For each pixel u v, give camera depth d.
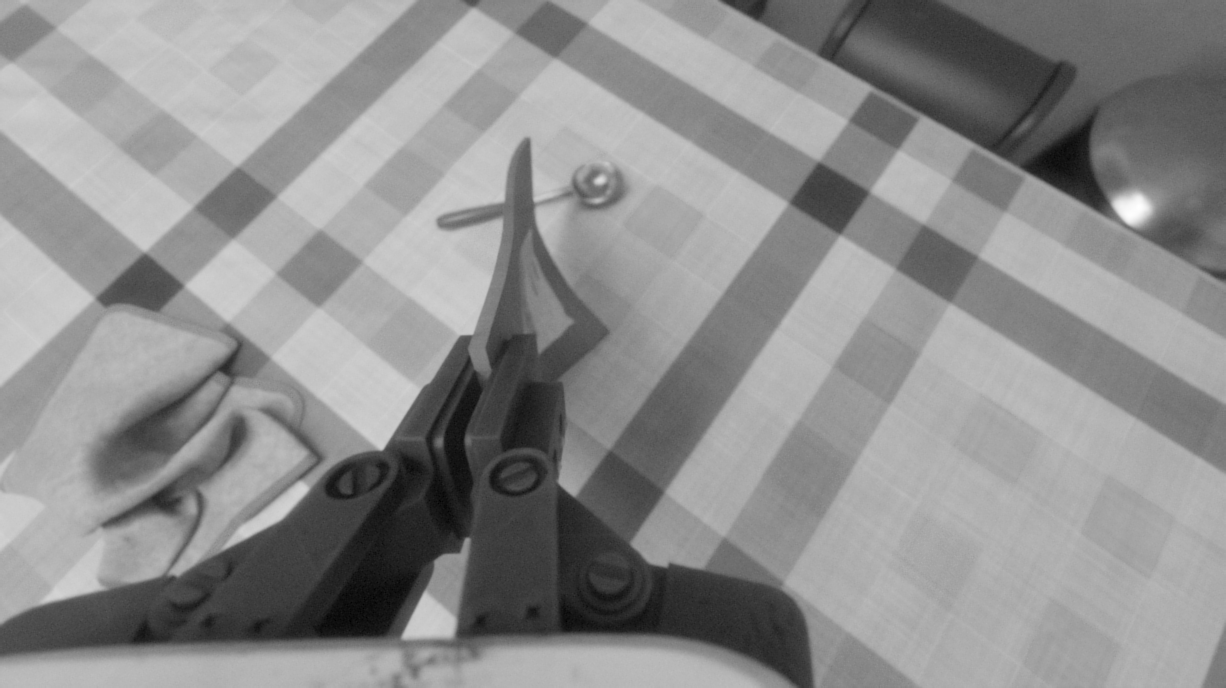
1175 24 0.598
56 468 0.234
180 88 0.359
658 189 0.336
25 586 0.272
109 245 0.326
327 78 0.361
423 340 0.309
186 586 0.059
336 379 0.302
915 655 0.262
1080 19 0.651
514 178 0.191
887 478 0.286
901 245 0.325
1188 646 0.263
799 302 0.315
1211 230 0.520
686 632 0.058
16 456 0.284
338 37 0.371
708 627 0.058
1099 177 0.557
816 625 0.266
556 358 0.298
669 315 0.313
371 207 0.333
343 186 0.338
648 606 0.060
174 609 0.058
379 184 0.338
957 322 0.311
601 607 0.058
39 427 0.289
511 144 0.346
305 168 0.341
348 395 0.300
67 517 0.225
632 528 0.279
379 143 0.346
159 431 0.276
